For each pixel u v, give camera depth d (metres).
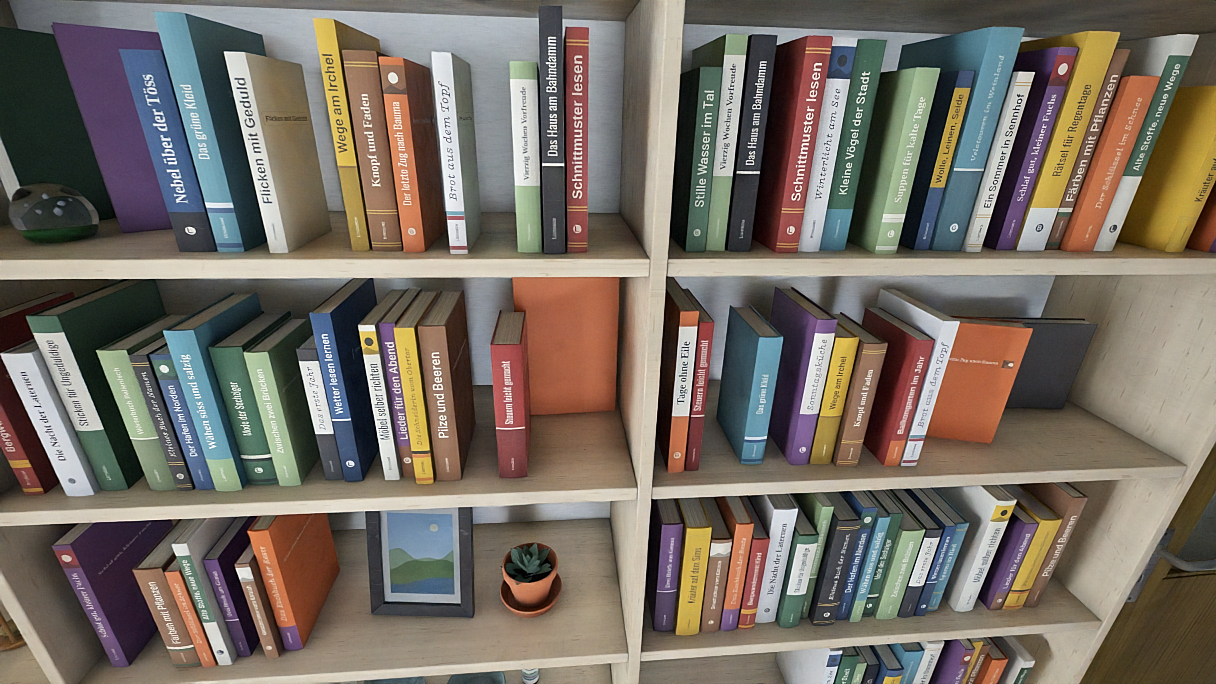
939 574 0.844
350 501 0.654
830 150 0.569
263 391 0.619
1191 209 0.632
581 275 0.565
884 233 0.602
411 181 0.542
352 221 0.557
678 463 0.710
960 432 0.799
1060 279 0.942
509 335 0.656
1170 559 1.058
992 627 0.862
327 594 0.891
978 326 0.736
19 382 0.585
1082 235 0.634
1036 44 0.611
